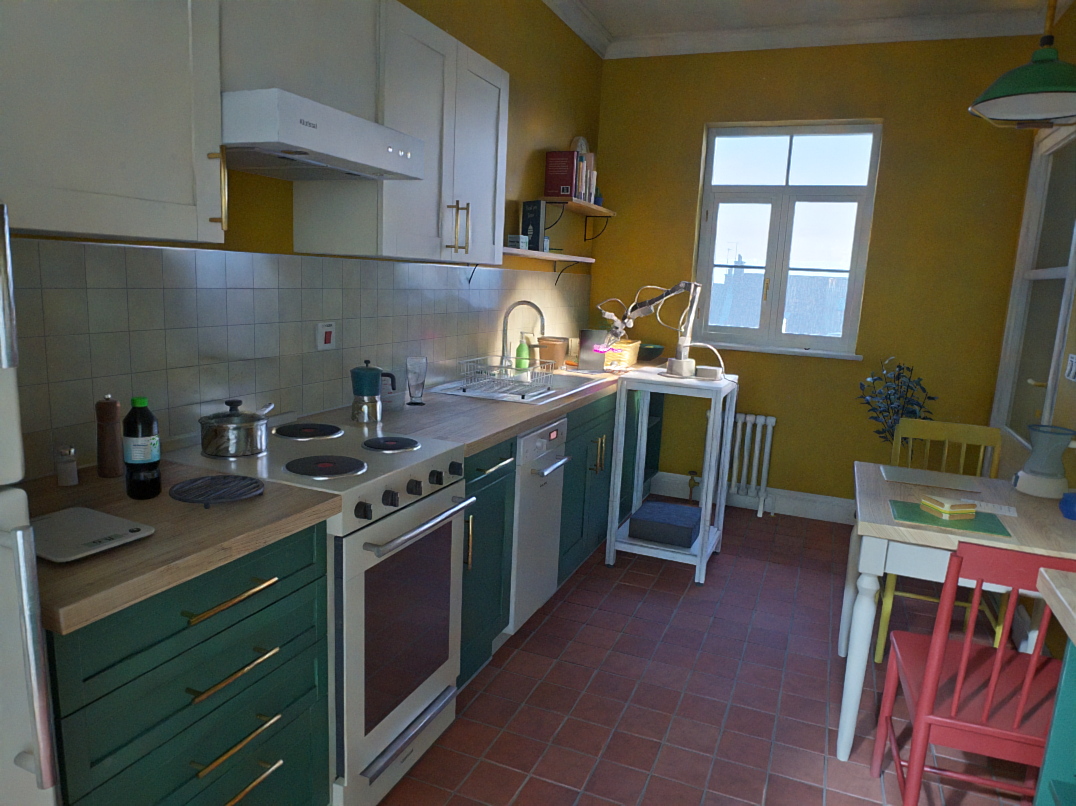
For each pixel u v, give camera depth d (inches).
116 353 65.41
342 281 94.22
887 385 151.50
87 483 59.26
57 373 60.51
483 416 95.69
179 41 54.19
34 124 45.21
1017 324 144.26
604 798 76.78
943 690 67.52
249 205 78.51
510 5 129.41
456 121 92.50
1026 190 146.94
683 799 77.04
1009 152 148.82
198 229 57.53
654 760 83.29
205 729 50.62
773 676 102.61
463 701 92.98
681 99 172.19
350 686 64.05
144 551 46.12
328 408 94.55
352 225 81.91
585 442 124.82
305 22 66.79
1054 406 112.57
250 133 57.95
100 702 42.55
